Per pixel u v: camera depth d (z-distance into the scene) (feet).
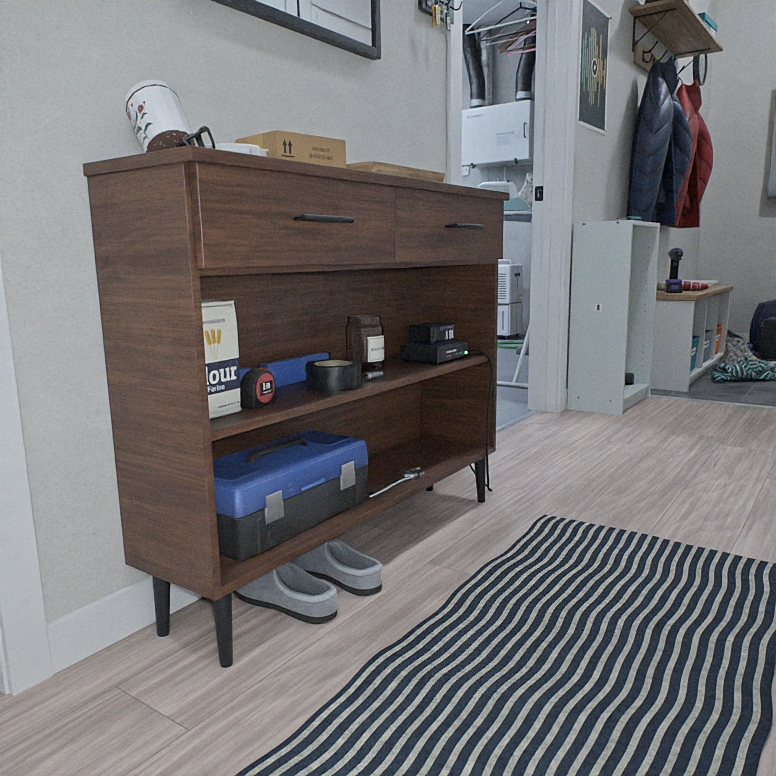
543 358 9.534
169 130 3.539
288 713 3.358
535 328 9.566
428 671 3.636
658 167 10.549
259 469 4.060
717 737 3.094
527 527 5.587
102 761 3.059
